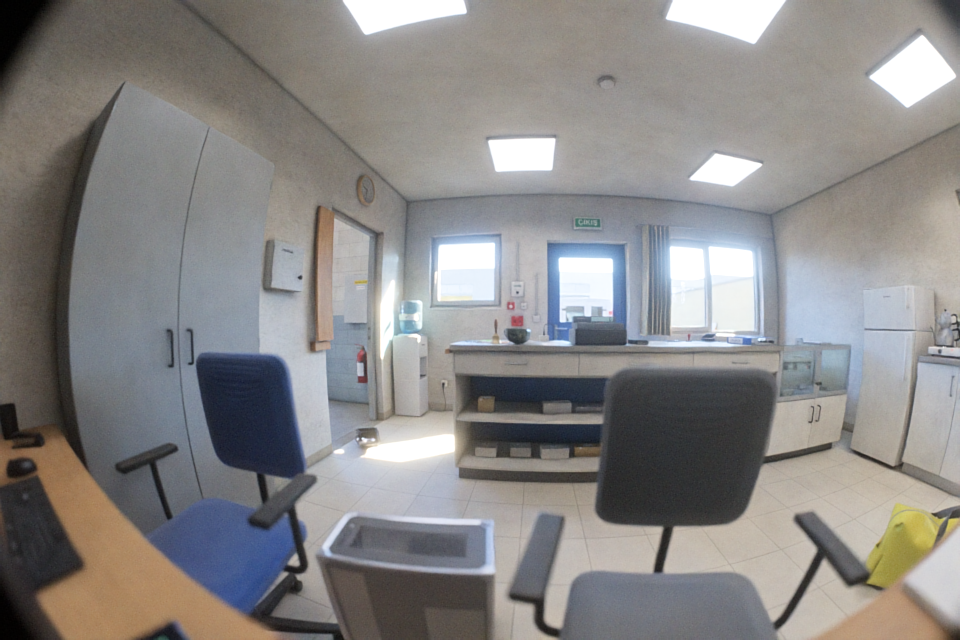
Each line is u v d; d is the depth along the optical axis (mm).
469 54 1418
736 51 1011
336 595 614
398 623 619
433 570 613
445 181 3267
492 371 1943
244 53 1013
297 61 1235
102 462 423
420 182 3262
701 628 354
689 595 455
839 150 1407
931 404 718
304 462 825
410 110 1956
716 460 548
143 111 460
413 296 3840
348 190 2465
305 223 1955
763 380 507
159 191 638
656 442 591
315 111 1777
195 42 674
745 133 1757
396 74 1545
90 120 345
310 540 1190
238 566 473
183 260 801
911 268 1107
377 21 1059
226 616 180
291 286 1779
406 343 3469
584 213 3557
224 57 896
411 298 3844
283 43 1056
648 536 1282
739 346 1714
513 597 365
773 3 562
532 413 2119
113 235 489
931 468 597
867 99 743
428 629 623
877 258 1521
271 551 573
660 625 394
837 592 482
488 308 3728
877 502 807
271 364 756
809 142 1518
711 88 1400
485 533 786
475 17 1128
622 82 1567
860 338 1818
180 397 794
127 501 479
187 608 160
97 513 199
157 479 559
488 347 1920
